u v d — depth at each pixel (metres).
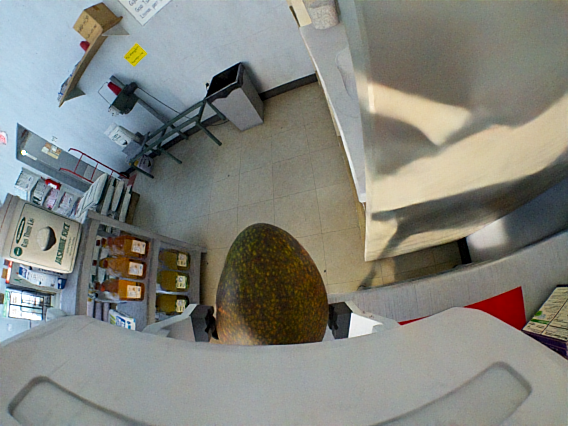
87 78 1.170
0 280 2.571
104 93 1.398
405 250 0.745
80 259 0.585
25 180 1.962
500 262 0.136
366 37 0.056
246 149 1.680
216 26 1.115
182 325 0.081
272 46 1.337
